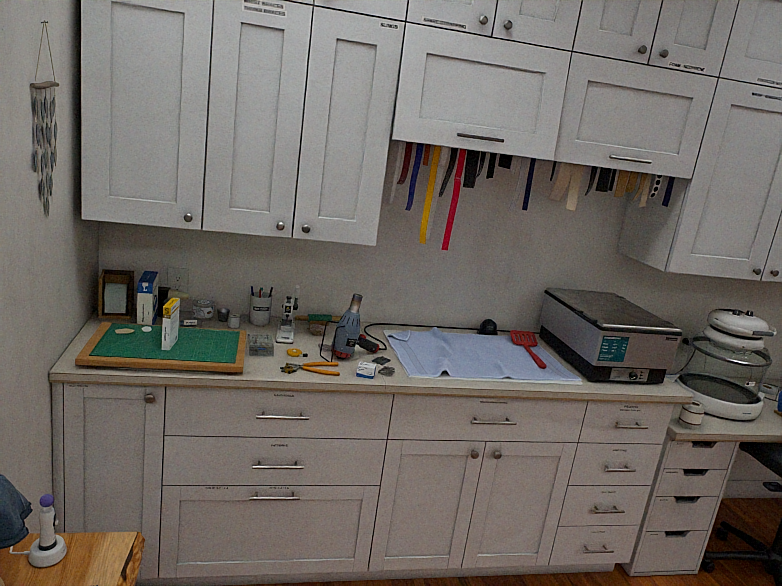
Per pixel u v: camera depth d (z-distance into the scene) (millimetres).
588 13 2167
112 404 2001
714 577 2819
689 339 2867
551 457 2416
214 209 2108
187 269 2533
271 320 2606
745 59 2336
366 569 2387
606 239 2884
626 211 2846
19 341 1637
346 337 2254
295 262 2620
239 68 2002
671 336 2408
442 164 2282
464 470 2352
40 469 1898
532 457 2398
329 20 2006
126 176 2029
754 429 2641
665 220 2576
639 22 2213
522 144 2229
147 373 1973
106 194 2026
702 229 2525
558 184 2391
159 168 2042
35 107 1603
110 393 1982
